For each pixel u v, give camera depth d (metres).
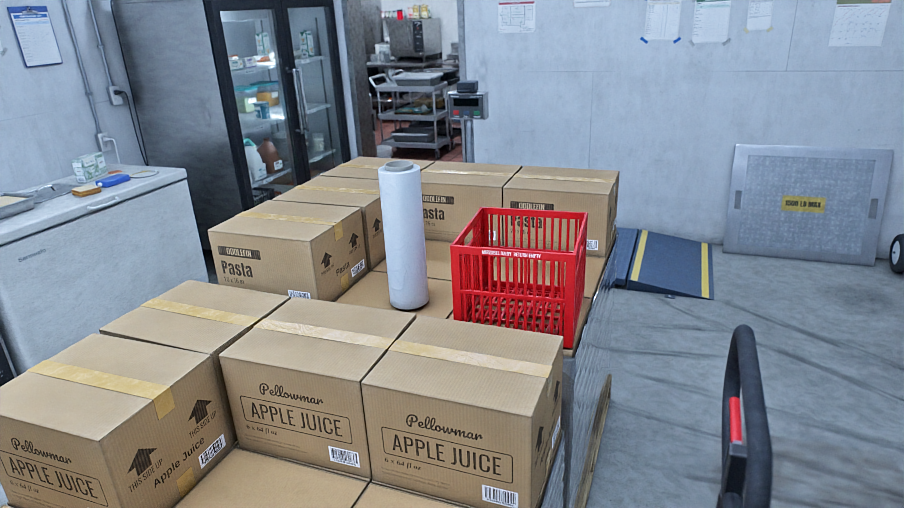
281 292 1.899
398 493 1.377
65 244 2.955
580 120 4.410
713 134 4.125
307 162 4.596
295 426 1.442
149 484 1.295
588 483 2.266
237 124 3.839
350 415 1.363
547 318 1.765
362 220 2.088
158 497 1.323
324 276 1.876
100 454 1.183
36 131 3.488
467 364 1.355
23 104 3.405
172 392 1.334
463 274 1.616
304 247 1.798
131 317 1.636
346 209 2.042
